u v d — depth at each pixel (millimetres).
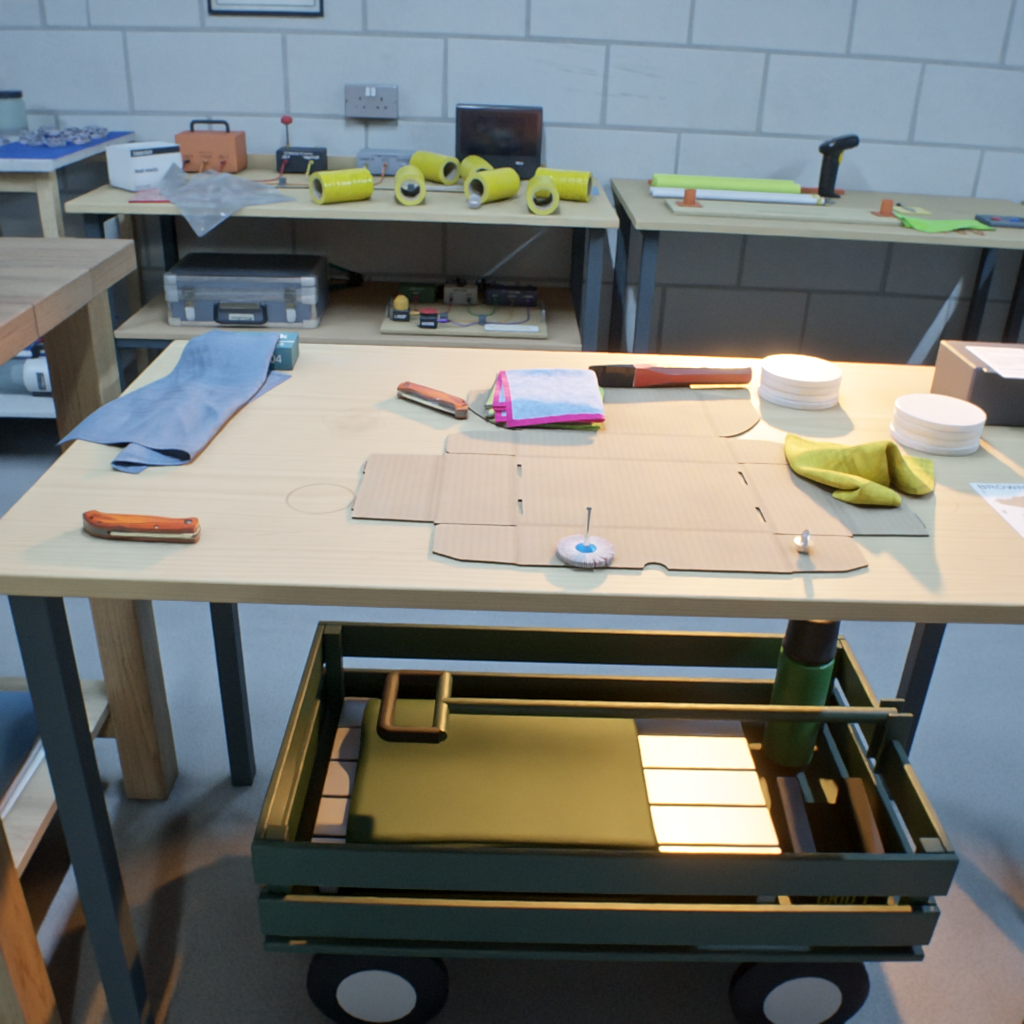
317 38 2728
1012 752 1836
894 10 2695
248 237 2978
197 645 2050
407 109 2815
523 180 2793
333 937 1183
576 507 970
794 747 1446
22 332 1027
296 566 856
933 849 1126
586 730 1418
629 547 902
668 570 873
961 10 2693
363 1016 1253
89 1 2676
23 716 1491
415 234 2978
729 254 3006
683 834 1292
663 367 1275
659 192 2609
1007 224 2478
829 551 909
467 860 1105
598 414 1141
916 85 2785
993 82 2778
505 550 889
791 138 2854
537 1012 1324
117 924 1067
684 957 1181
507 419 1143
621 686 1548
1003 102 2803
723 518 961
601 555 873
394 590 834
